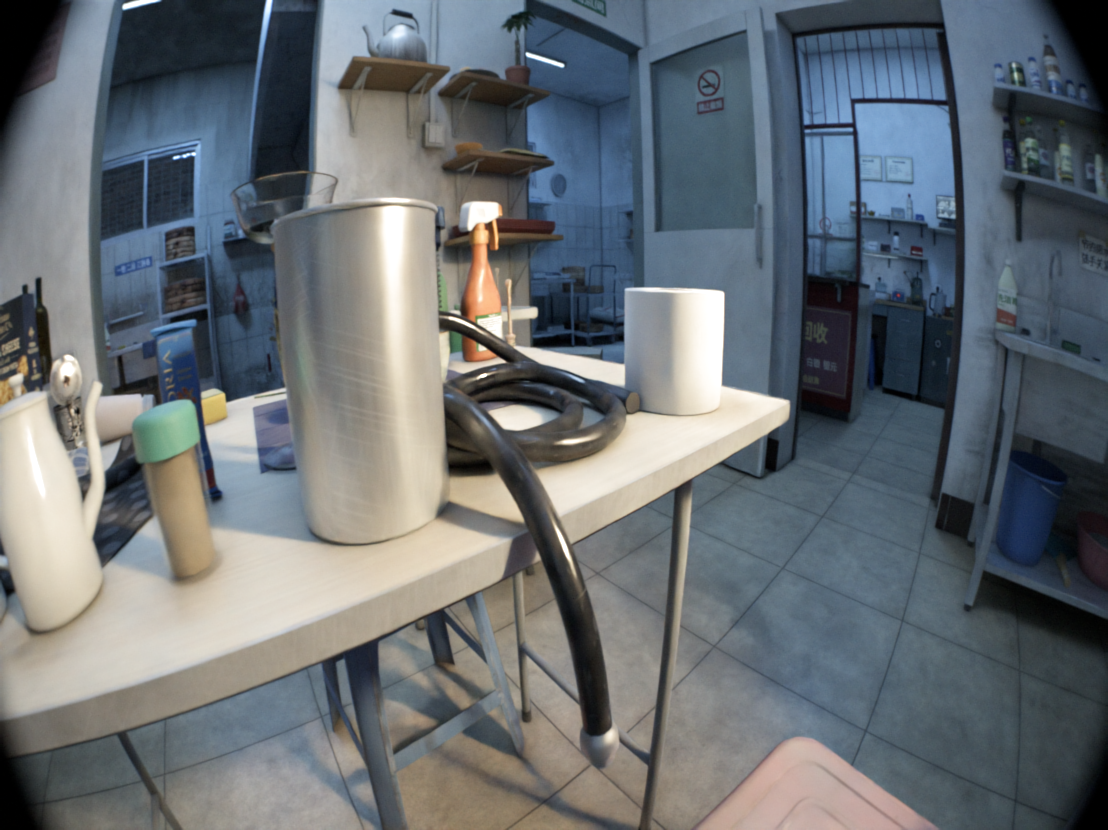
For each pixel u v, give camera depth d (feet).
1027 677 2.357
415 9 4.762
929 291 11.624
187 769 2.291
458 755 2.977
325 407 0.693
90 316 2.944
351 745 2.941
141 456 0.526
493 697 2.783
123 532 0.710
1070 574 2.547
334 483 0.726
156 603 0.536
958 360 5.059
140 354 9.638
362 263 0.658
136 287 10.214
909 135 10.769
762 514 6.129
